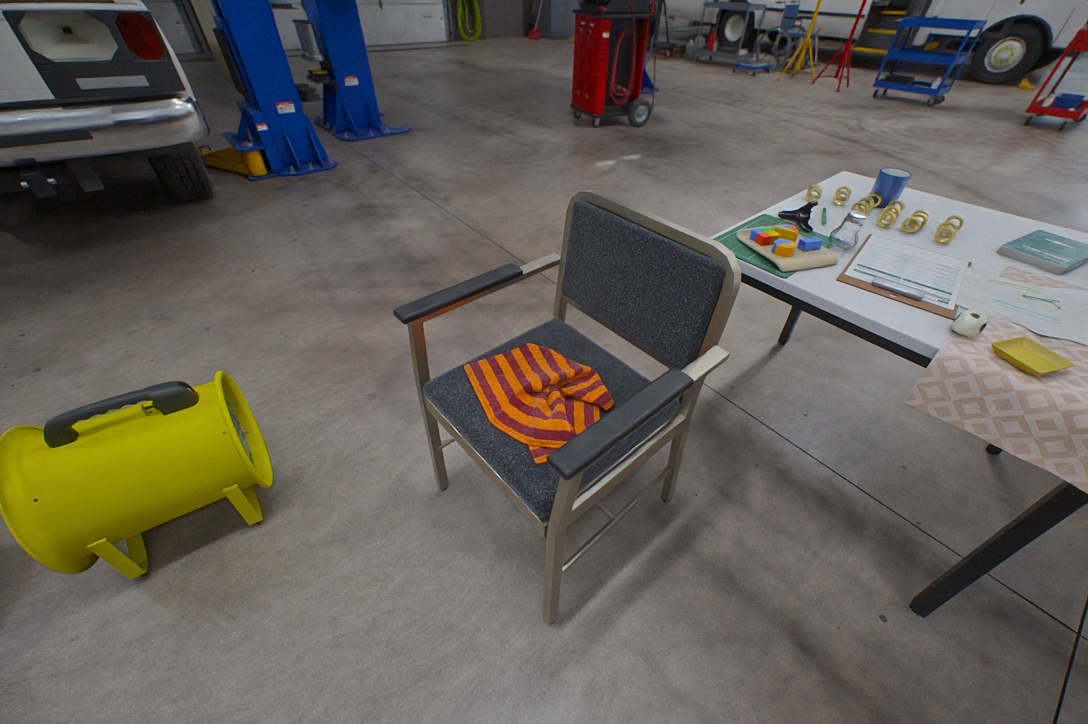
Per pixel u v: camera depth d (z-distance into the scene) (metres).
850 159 4.181
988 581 1.291
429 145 4.079
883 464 1.580
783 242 1.105
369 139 4.160
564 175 3.605
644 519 1.394
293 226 2.794
